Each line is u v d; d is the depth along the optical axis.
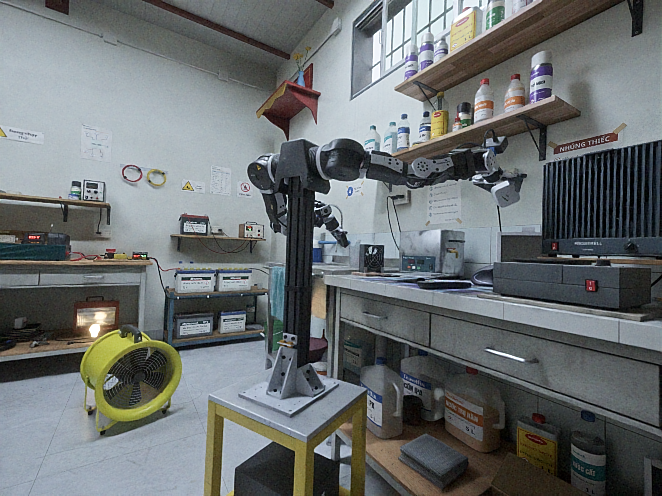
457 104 1.575
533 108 1.090
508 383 1.312
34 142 2.540
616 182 0.789
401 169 0.881
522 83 1.316
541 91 1.114
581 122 1.138
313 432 0.752
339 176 0.910
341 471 1.301
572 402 0.644
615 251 0.784
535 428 1.076
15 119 2.486
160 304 3.017
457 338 0.867
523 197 1.291
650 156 0.739
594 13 1.109
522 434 1.103
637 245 0.752
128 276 2.324
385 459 1.124
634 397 0.567
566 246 0.870
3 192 2.366
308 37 3.005
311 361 1.957
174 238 3.080
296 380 0.933
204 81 3.231
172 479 1.231
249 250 3.485
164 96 3.035
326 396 0.933
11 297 2.473
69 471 1.264
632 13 0.996
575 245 0.853
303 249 0.963
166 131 3.043
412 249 1.477
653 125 0.984
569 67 1.177
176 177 3.090
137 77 2.917
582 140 1.131
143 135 2.941
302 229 0.945
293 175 0.935
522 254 1.136
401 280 1.219
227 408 0.882
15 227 2.484
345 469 1.313
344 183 2.393
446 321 0.899
